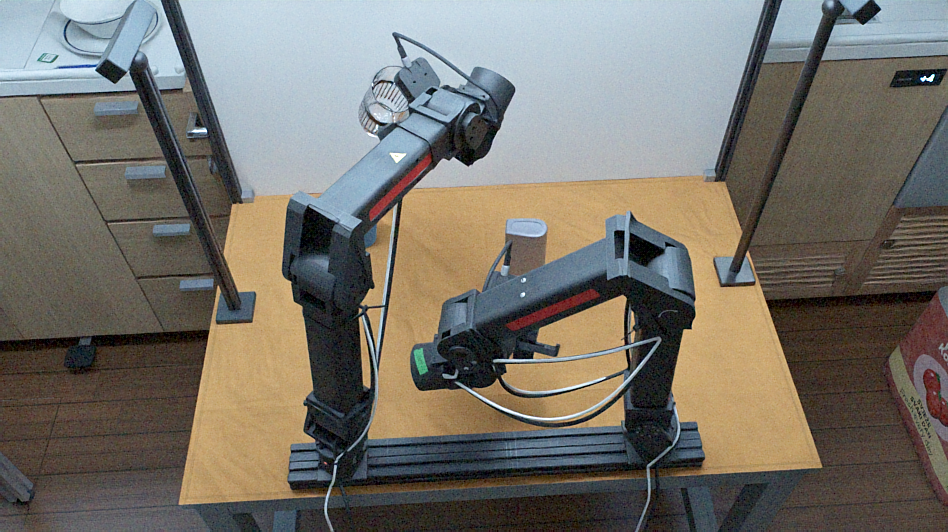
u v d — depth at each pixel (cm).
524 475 119.3
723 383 129.3
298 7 124.5
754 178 184.6
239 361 132.4
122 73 92.7
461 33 129.9
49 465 202.1
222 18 125.2
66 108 157.6
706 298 139.8
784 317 228.7
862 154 180.7
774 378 129.8
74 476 200.2
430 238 148.6
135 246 189.5
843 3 96.5
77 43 157.9
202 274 200.0
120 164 169.6
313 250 90.3
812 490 196.9
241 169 149.9
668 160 154.5
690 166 156.1
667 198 154.5
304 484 117.8
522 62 134.9
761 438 123.3
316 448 119.4
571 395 128.1
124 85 154.0
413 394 128.4
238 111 139.4
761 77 162.1
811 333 225.3
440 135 96.2
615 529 191.2
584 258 88.7
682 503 195.1
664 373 100.0
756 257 208.2
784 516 193.0
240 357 132.8
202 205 119.3
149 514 194.1
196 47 129.0
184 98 157.4
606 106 143.3
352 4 124.7
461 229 149.9
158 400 213.3
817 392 213.7
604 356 132.6
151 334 226.3
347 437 108.8
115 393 214.7
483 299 96.6
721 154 153.0
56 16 165.0
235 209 153.3
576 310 91.1
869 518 192.5
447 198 154.8
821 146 178.0
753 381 129.5
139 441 206.0
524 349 113.2
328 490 113.5
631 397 106.1
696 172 157.4
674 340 94.4
